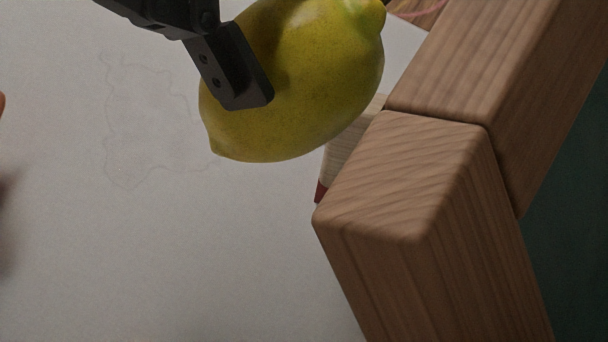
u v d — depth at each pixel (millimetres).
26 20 942
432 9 976
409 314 278
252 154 679
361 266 274
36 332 812
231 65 640
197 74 927
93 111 904
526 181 292
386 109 290
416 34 960
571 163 363
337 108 665
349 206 271
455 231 270
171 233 857
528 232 347
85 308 824
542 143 296
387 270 270
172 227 860
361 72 664
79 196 867
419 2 978
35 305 822
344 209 271
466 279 276
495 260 285
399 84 292
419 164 273
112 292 831
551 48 294
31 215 857
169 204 869
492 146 280
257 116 663
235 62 639
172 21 624
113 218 860
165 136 897
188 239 856
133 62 929
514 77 283
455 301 273
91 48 933
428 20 970
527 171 292
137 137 895
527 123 289
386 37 956
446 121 280
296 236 863
